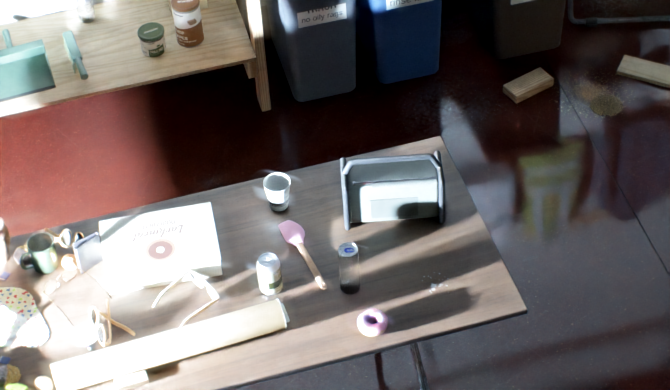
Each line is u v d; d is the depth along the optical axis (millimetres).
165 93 6042
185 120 5917
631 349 4963
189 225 4366
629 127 5743
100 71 5715
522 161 5641
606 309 5095
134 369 4029
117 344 4145
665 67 5959
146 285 4283
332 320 4166
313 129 5836
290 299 4230
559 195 5501
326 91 5944
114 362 4005
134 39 5843
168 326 4183
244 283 4284
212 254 4278
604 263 5247
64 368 3986
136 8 5987
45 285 4260
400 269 4288
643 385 4851
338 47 5797
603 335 5014
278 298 4236
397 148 4651
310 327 4152
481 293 4205
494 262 4287
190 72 5687
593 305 5112
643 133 5715
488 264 4282
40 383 4006
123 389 4022
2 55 5708
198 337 4050
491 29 5999
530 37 6025
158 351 4028
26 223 5554
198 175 5687
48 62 5701
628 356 4942
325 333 4134
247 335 4087
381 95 5957
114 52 5793
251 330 4082
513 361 4959
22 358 4126
